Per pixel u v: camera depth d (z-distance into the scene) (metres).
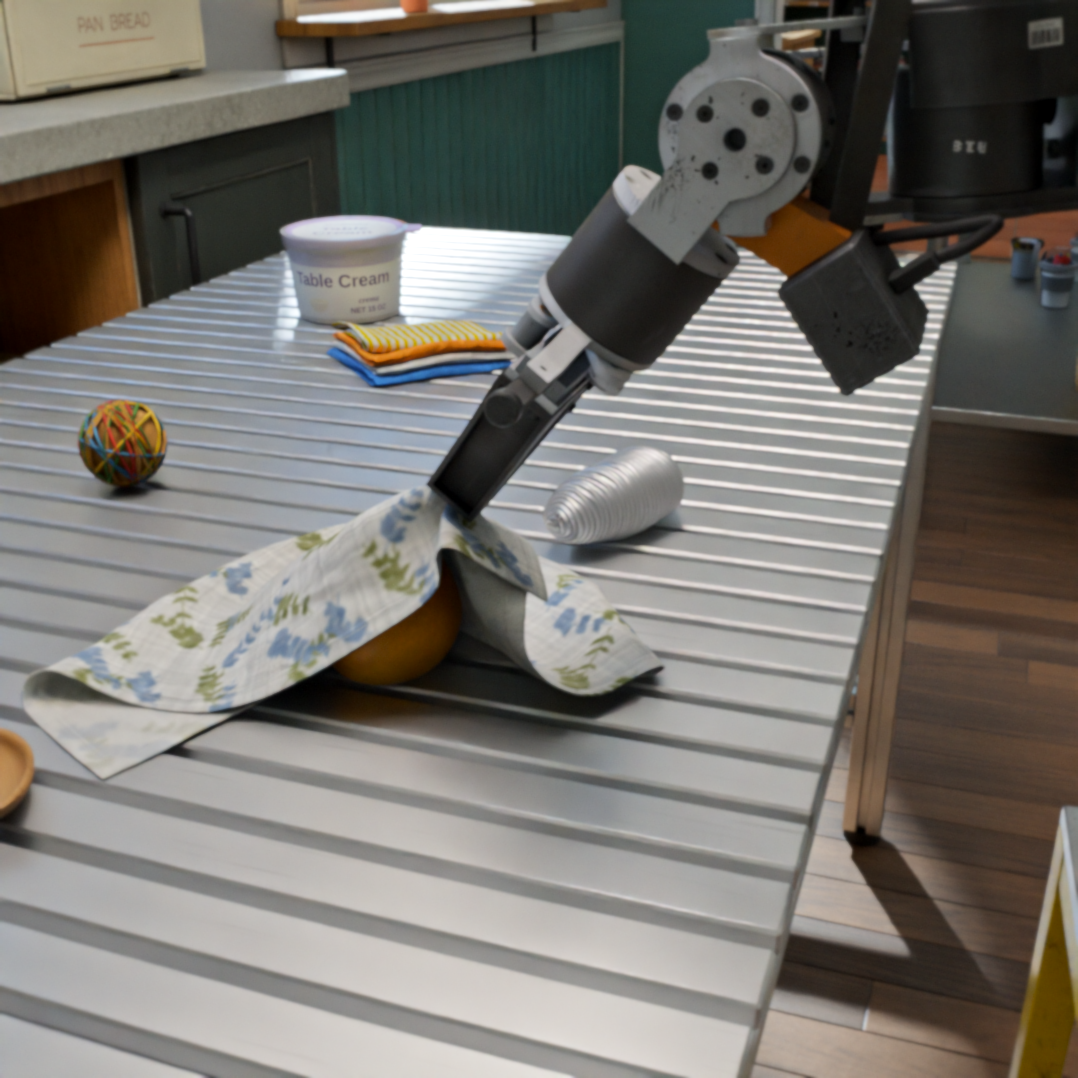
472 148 3.838
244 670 0.593
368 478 0.843
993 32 0.435
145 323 1.212
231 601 0.674
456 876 0.486
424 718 0.577
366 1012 0.423
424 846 0.494
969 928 1.544
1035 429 2.497
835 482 0.829
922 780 1.826
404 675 0.589
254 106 1.608
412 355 1.029
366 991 0.424
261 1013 0.415
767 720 0.573
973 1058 1.358
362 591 0.568
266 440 0.912
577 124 4.690
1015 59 0.439
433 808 0.526
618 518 0.725
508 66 4.013
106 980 0.428
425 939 0.453
